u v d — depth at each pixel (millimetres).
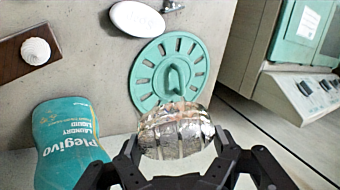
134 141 169
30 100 287
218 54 465
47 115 263
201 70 453
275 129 594
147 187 102
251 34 531
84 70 316
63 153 205
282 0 444
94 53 313
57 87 303
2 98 261
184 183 113
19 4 225
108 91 357
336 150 532
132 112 407
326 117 784
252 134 542
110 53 328
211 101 703
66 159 197
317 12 528
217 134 163
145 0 317
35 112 277
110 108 375
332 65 855
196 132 154
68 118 262
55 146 215
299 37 524
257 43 515
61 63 291
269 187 97
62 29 270
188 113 163
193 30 396
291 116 451
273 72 533
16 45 213
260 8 497
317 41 613
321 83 646
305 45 569
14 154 310
